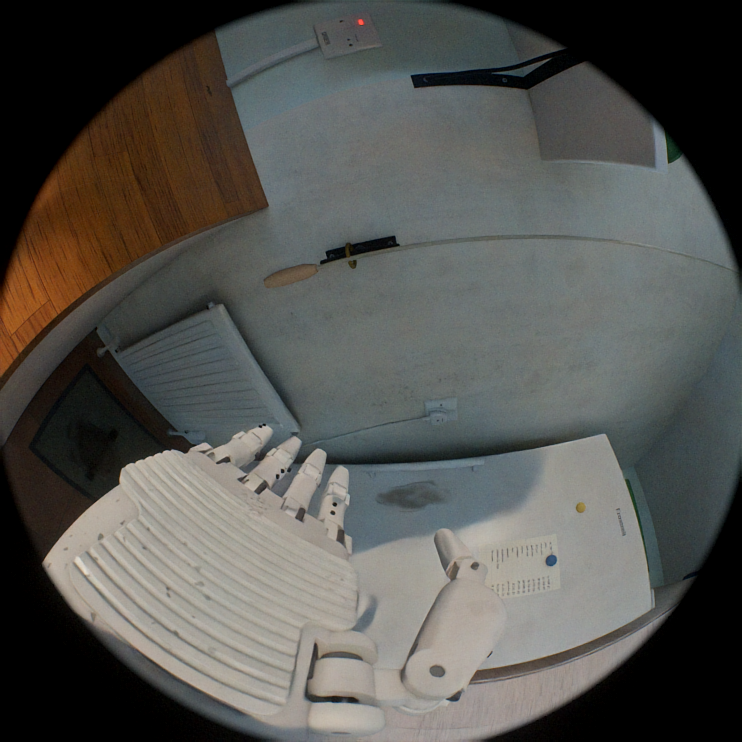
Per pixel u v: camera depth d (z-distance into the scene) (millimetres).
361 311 464
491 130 217
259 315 486
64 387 395
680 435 530
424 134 242
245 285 439
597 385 519
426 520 571
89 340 507
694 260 202
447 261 380
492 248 351
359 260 395
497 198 292
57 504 267
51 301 61
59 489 296
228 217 242
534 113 173
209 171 193
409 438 738
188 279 428
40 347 75
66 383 405
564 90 92
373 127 241
